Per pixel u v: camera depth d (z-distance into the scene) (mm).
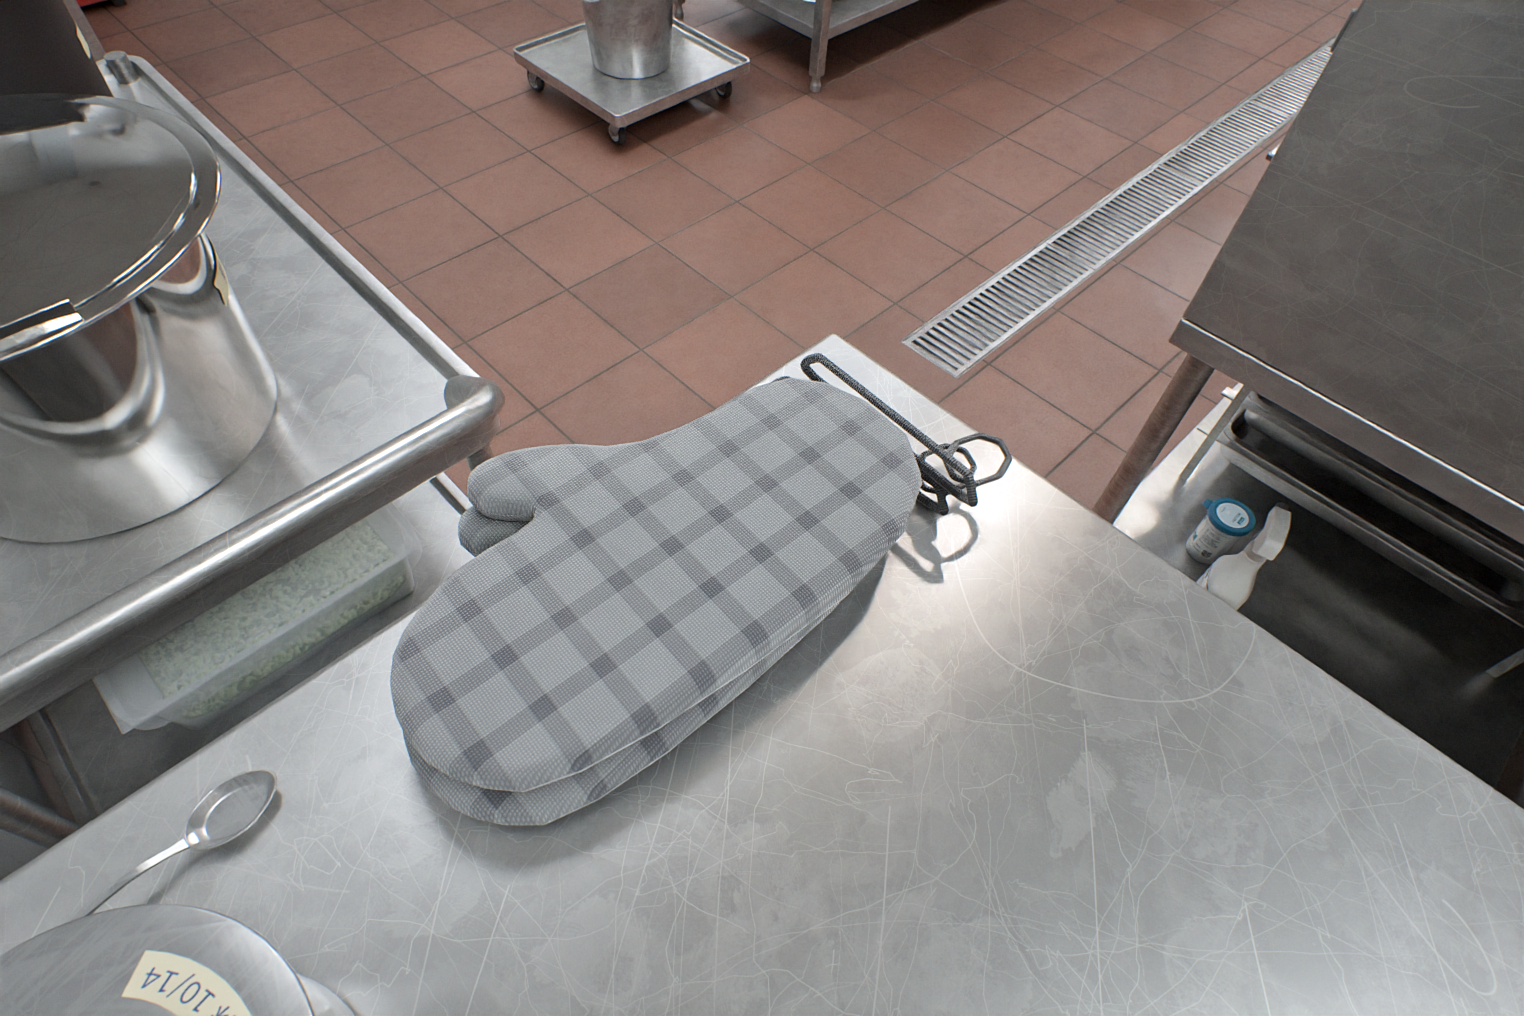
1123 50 3076
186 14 2956
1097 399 1979
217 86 2672
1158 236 2384
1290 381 938
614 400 1915
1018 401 1964
